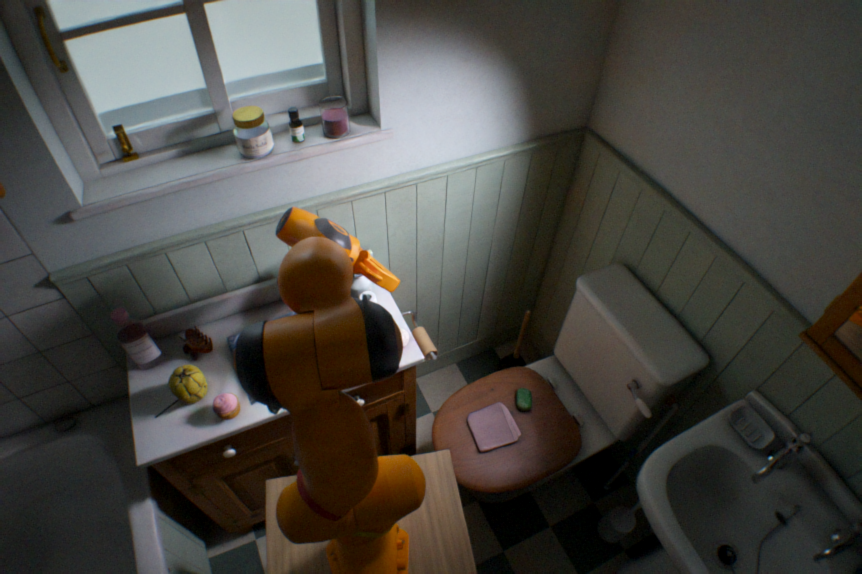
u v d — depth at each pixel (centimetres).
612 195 148.3
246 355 59.1
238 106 114.8
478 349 221.3
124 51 93.3
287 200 122.7
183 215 112.7
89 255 108.4
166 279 121.5
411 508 80.4
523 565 166.9
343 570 96.5
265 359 59.2
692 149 117.5
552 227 179.1
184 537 143.5
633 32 121.8
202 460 121.9
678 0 106.2
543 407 158.0
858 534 89.3
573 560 168.0
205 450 119.2
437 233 154.0
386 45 105.1
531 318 222.7
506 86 126.8
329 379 60.6
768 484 105.4
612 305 140.2
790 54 87.3
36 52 82.7
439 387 212.9
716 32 100.5
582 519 177.5
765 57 92.3
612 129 141.1
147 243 112.6
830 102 83.3
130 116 103.0
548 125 143.4
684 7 105.5
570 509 179.9
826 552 88.8
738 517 112.9
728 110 104.7
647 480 106.4
